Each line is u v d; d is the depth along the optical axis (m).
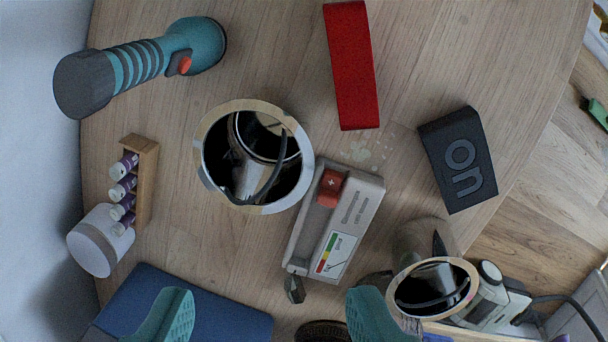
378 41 0.230
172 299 0.100
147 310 0.332
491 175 0.242
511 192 1.171
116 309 0.313
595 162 1.014
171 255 0.377
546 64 0.207
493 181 0.244
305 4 0.224
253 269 0.365
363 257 0.333
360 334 0.094
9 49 0.158
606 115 0.813
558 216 1.180
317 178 0.273
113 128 0.302
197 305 0.368
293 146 0.283
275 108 0.197
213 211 0.332
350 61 0.186
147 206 0.326
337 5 0.172
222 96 0.271
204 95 0.272
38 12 0.172
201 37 0.211
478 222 0.293
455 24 0.212
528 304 1.269
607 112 0.892
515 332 1.450
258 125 0.278
